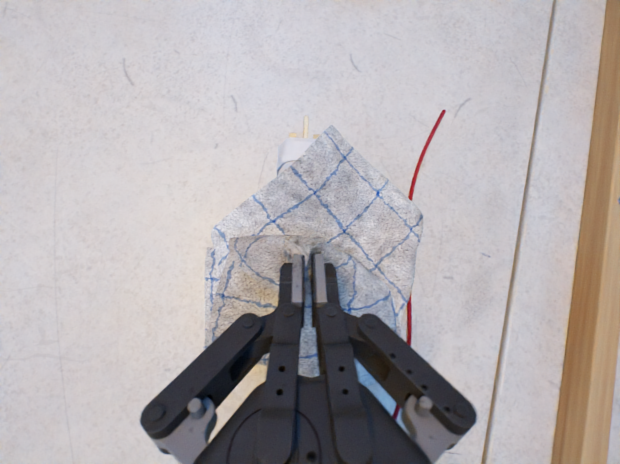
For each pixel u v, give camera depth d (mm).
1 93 303
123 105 309
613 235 291
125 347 275
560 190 328
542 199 325
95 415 265
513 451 284
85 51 315
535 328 303
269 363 129
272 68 326
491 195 321
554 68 350
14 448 257
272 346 135
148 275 286
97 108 307
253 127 315
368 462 109
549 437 288
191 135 309
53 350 271
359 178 277
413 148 323
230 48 327
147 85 314
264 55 328
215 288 280
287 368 128
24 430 260
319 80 328
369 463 109
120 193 296
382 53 338
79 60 313
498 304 304
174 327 281
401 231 281
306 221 271
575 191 329
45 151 297
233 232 274
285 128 317
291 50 331
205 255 292
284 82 325
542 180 328
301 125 319
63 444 260
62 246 285
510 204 321
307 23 337
